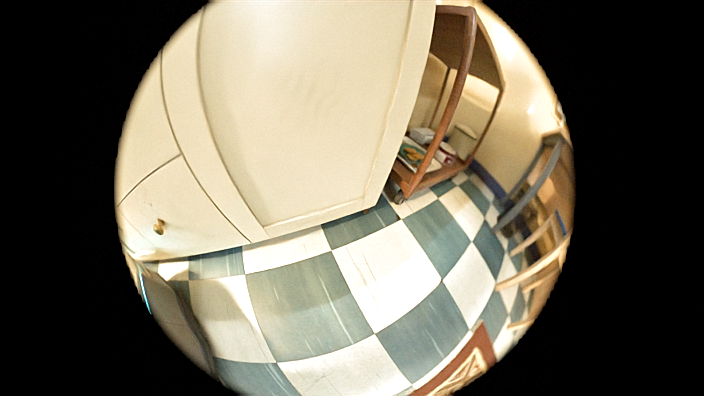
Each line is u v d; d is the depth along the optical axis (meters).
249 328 0.182
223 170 0.150
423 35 0.103
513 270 0.278
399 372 0.115
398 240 0.450
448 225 0.509
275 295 0.280
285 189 0.246
